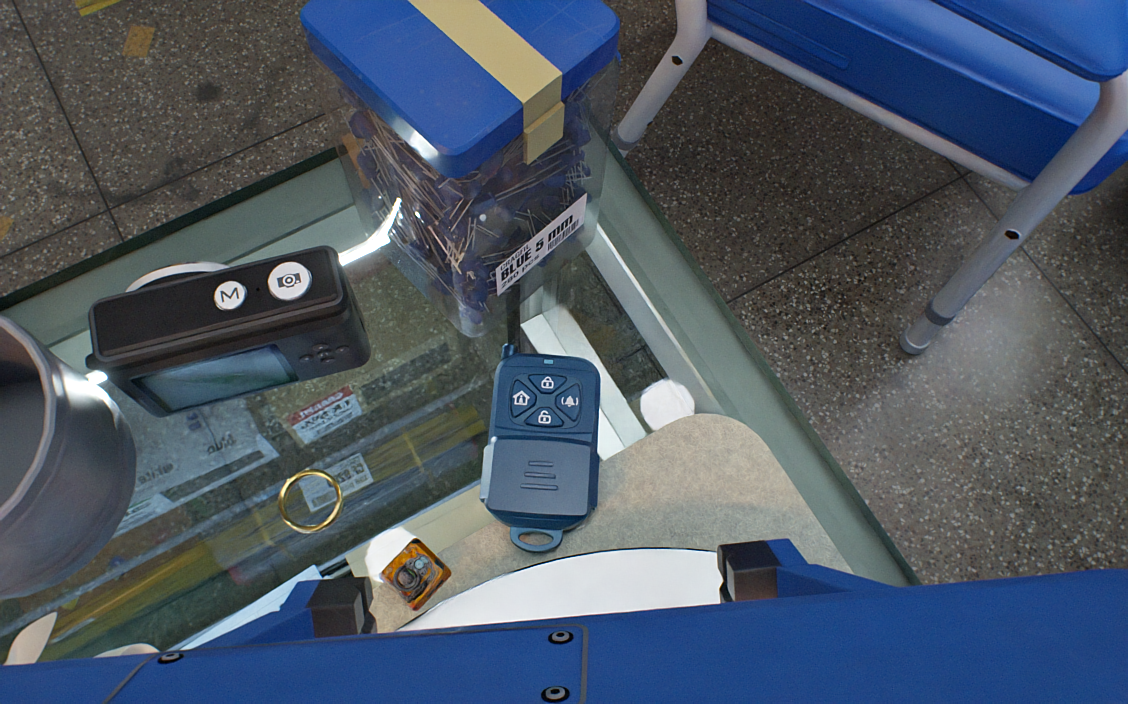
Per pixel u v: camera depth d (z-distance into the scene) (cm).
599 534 31.9
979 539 127.7
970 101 101.6
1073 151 92.4
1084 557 127.1
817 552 31.8
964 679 11.5
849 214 146.1
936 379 136.2
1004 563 126.6
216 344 29.3
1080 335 139.2
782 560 17.9
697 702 11.6
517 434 32.1
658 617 13.9
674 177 148.1
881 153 150.4
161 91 152.3
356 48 24.7
